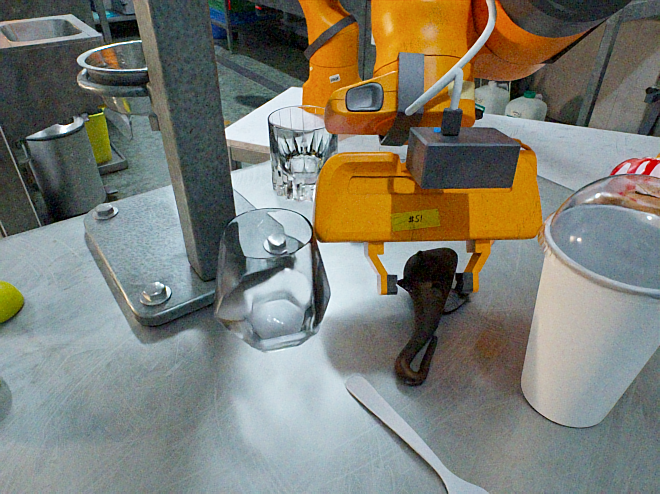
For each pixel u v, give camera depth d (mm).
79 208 2234
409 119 389
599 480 308
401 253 505
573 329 289
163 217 538
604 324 274
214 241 427
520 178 423
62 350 399
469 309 436
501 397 359
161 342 405
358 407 353
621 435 333
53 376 377
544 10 339
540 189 615
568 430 337
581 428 338
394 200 412
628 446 327
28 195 1556
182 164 377
